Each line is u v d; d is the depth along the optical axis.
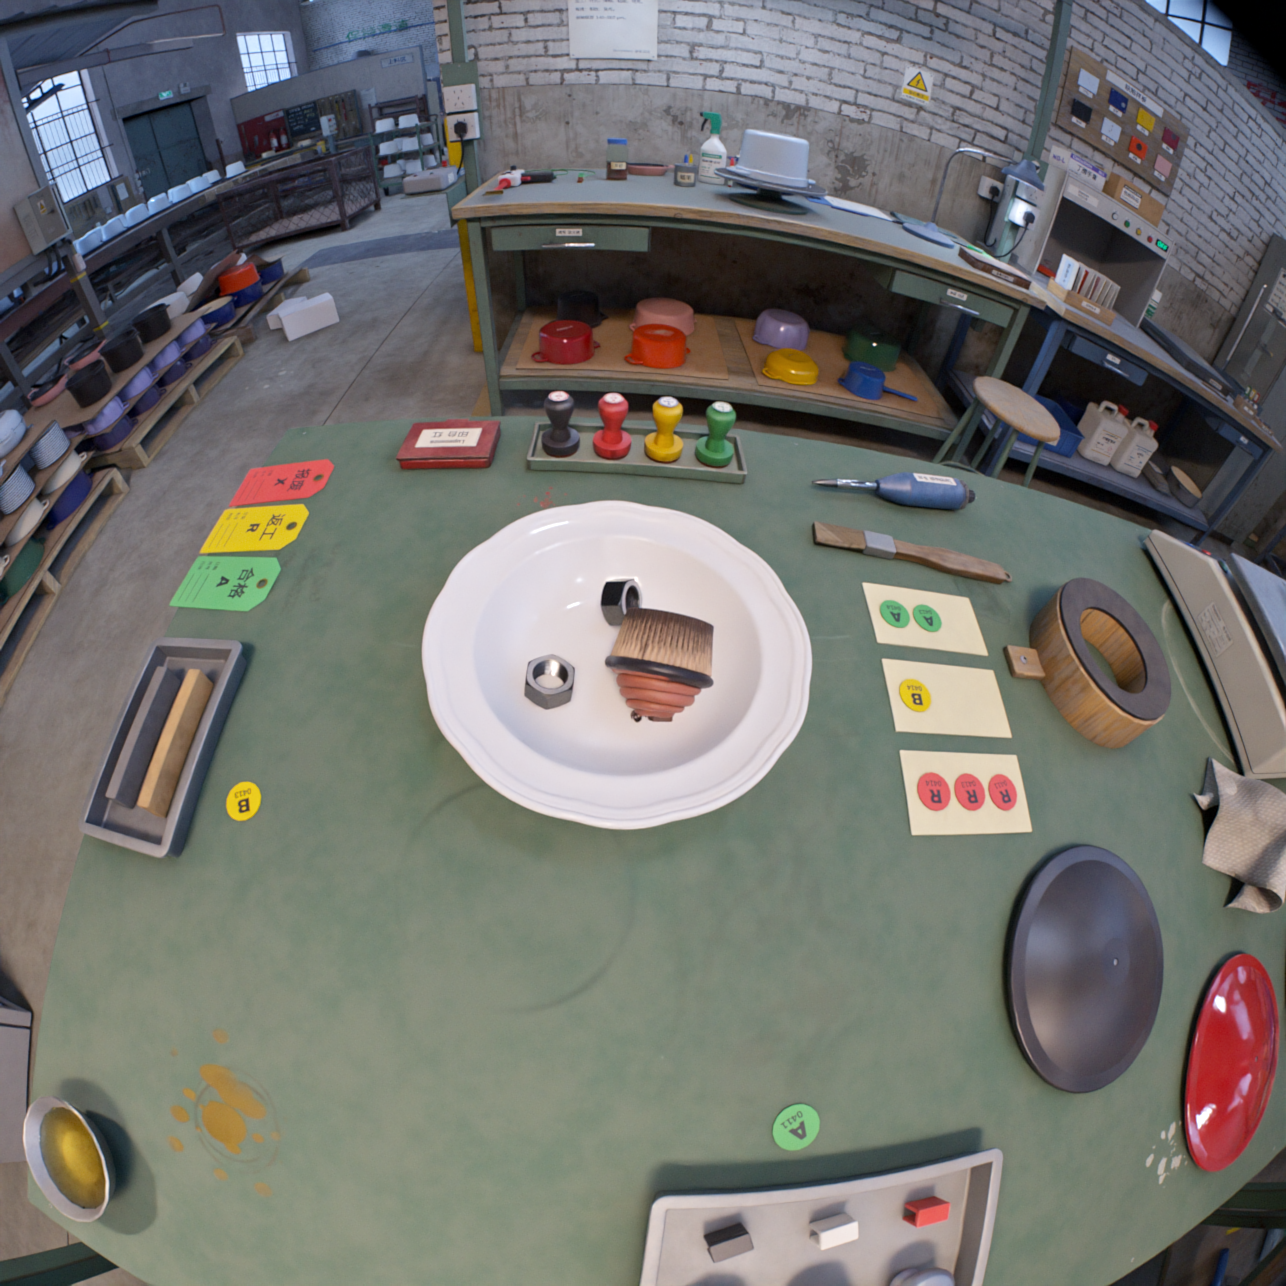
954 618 0.397
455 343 2.353
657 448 0.480
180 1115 0.229
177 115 4.811
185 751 0.350
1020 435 1.593
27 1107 0.754
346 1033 0.266
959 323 1.704
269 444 2.002
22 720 1.365
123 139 3.880
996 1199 0.165
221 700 0.358
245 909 0.301
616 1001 0.275
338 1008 0.273
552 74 1.190
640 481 0.482
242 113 5.710
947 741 0.343
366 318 2.638
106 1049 0.244
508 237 1.246
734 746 0.305
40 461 1.511
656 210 1.131
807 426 1.934
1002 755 0.333
